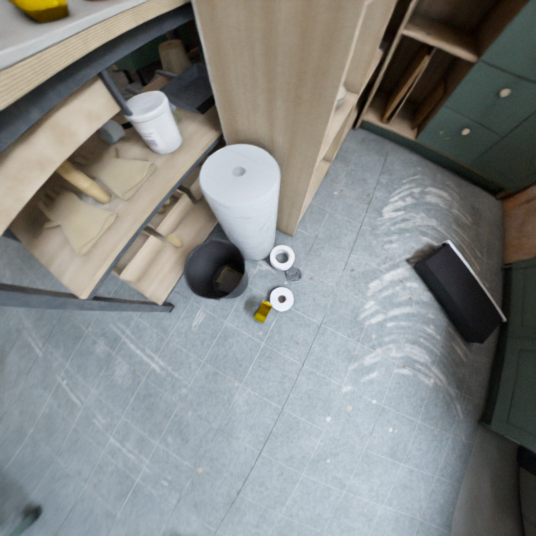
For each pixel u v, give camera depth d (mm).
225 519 555
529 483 550
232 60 314
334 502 582
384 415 692
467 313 741
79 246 389
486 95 680
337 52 238
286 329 801
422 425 674
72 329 773
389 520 549
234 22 251
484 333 711
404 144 1175
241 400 709
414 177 1098
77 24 164
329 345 782
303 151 443
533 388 531
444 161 1121
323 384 732
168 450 637
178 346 769
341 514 565
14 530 482
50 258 402
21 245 908
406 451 642
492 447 623
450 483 586
